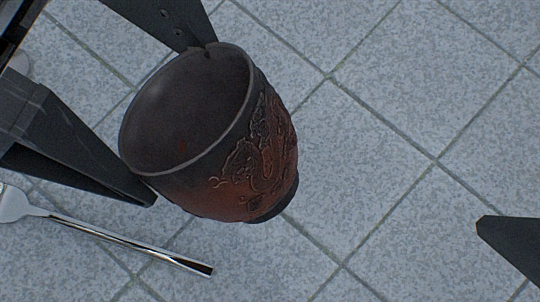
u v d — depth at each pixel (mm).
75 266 685
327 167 701
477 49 726
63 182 503
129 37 739
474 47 726
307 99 718
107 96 724
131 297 677
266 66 727
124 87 726
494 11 735
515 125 706
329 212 691
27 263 687
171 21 507
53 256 688
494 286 670
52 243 691
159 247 679
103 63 733
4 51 465
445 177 696
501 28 730
